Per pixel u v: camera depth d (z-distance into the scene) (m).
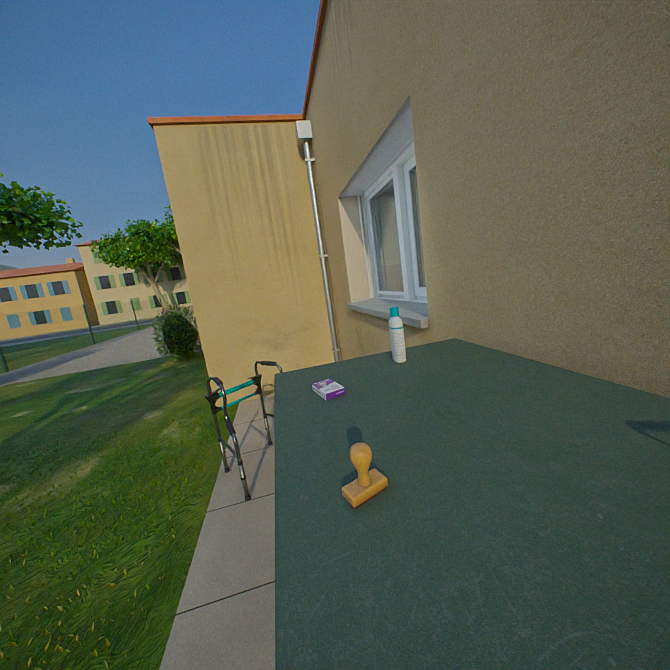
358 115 1.764
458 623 0.238
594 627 0.223
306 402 0.720
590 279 0.634
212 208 3.266
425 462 0.439
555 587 0.253
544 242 0.725
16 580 1.553
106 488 2.249
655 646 0.209
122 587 1.431
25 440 3.381
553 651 0.213
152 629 1.228
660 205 0.503
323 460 0.478
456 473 0.407
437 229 1.162
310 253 3.576
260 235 3.418
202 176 3.200
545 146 0.681
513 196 0.790
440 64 0.983
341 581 0.284
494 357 0.854
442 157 1.056
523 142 0.734
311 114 2.989
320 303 3.690
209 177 3.217
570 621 0.229
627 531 0.293
